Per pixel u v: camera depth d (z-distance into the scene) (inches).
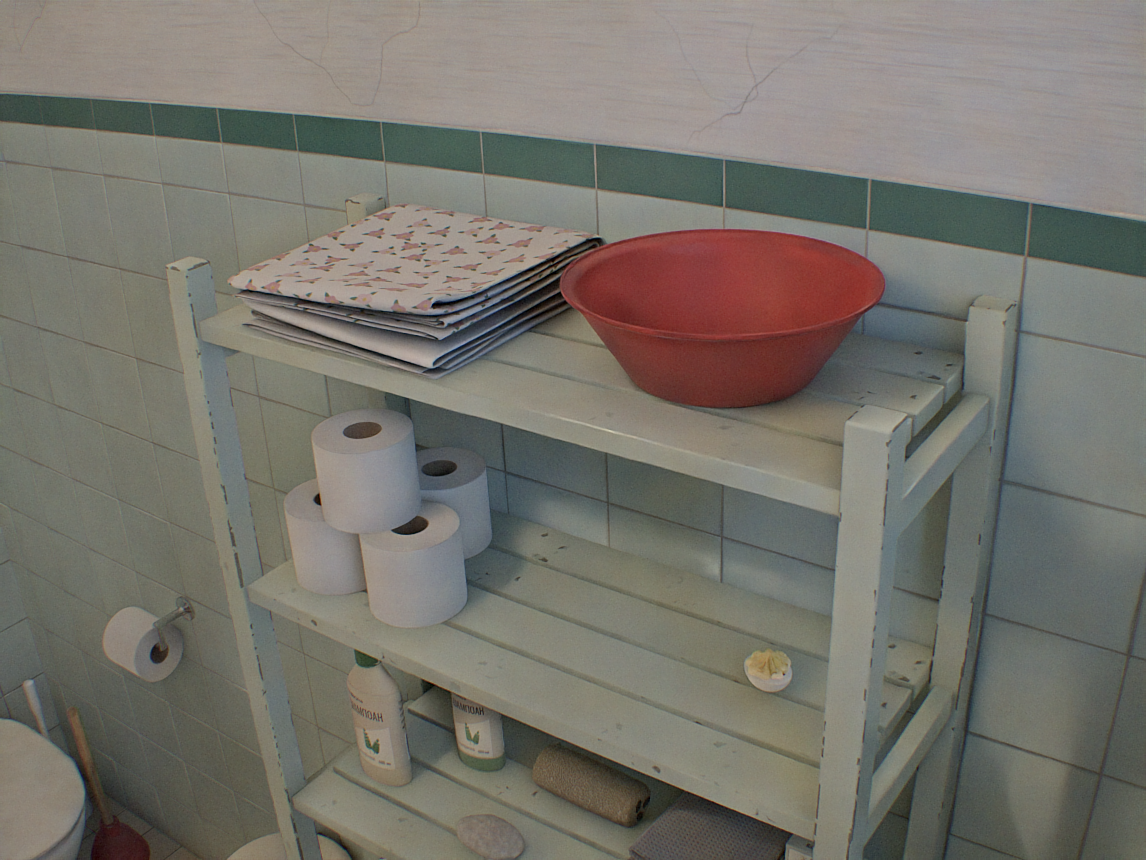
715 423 39.84
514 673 49.65
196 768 95.00
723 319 46.36
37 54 71.94
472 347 45.56
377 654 52.11
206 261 50.49
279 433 70.64
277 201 63.35
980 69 40.22
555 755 60.72
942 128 41.85
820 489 35.82
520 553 58.06
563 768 60.04
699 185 48.30
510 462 60.36
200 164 65.87
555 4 49.16
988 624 47.98
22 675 104.90
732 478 37.56
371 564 52.18
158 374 76.04
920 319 44.92
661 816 57.85
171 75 64.96
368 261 49.89
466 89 53.52
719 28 45.38
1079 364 41.87
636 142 49.51
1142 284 39.46
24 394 88.38
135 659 83.08
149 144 67.96
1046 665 47.06
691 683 48.53
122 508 85.44
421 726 66.83
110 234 73.60
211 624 84.01
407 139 56.33
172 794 99.82
